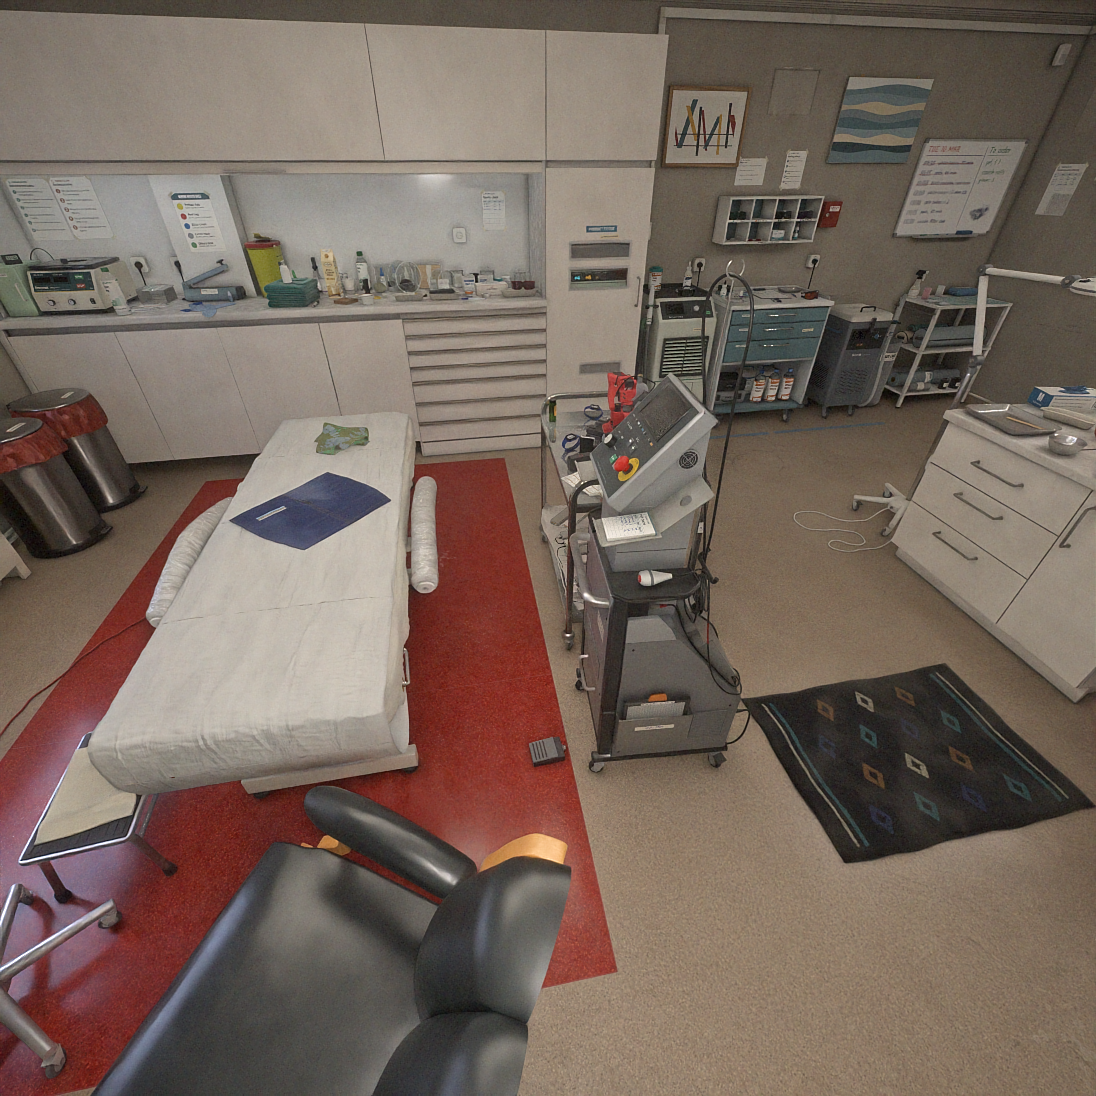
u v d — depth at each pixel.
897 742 1.836
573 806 1.658
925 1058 1.188
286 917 0.995
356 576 1.479
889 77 3.356
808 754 1.798
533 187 3.150
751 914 1.417
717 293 3.812
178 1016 0.880
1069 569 1.875
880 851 1.538
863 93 3.363
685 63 3.129
